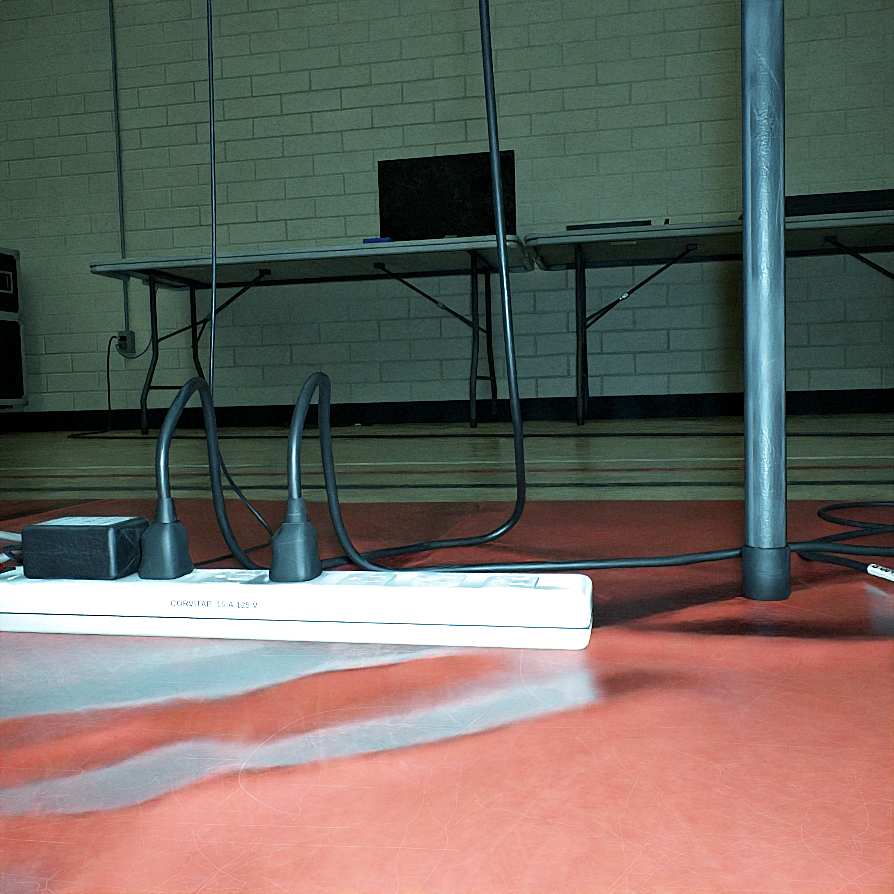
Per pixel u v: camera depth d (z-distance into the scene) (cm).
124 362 454.0
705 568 64.2
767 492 53.6
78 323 457.5
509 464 163.7
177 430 417.8
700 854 24.9
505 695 38.4
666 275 399.7
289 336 436.0
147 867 25.0
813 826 26.3
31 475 169.6
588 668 41.9
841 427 265.9
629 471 142.8
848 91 380.2
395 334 425.6
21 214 459.7
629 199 400.6
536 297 411.5
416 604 46.2
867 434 216.7
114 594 49.9
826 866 24.1
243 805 28.7
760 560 53.8
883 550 66.1
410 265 391.0
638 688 38.9
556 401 411.8
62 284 457.8
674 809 27.6
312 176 428.3
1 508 115.1
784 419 53.6
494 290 415.1
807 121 384.1
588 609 44.9
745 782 29.3
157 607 49.4
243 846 26.1
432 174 385.8
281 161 430.8
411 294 422.8
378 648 46.2
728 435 235.2
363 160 423.0
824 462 149.0
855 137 380.9
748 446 54.2
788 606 52.5
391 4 415.5
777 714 35.3
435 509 101.6
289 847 25.9
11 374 440.9
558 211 407.0
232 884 24.0
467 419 420.4
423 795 29.1
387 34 416.8
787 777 29.6
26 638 50.2
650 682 39.6
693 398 399.8
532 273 411.2
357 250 344.5
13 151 458.1
